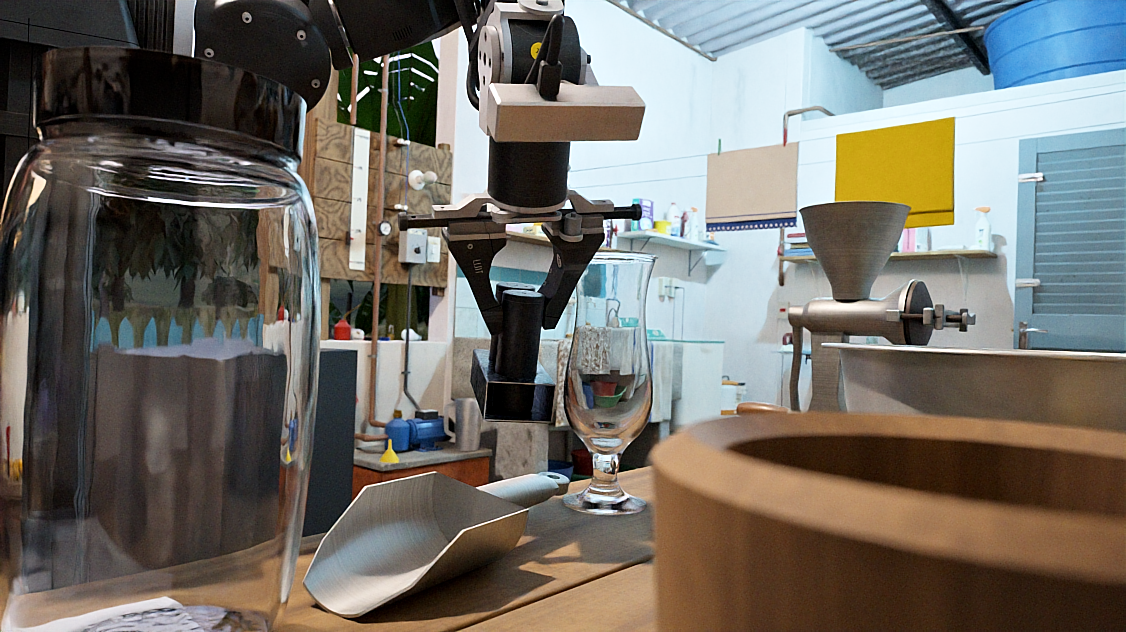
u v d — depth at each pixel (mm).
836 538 76
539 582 421
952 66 5952
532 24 460
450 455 3192
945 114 4515
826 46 5428
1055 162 3969
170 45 555
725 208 3200
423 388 3586
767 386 5210
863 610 74
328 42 603
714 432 133
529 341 556
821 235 1032
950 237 4472
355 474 3059
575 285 563
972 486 149
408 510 455
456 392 3688
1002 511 71
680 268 5295
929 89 6144
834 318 1048
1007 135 4294
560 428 4076
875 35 5321
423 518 464
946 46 5635
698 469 99
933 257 4409
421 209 3568
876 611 74
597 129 436
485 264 531
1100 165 3856
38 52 526
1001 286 4286
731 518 88
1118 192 3799
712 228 3243
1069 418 444
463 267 526
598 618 372
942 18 4862
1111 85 3982
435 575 381
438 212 509
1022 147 4062
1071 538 67
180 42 554
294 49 589
